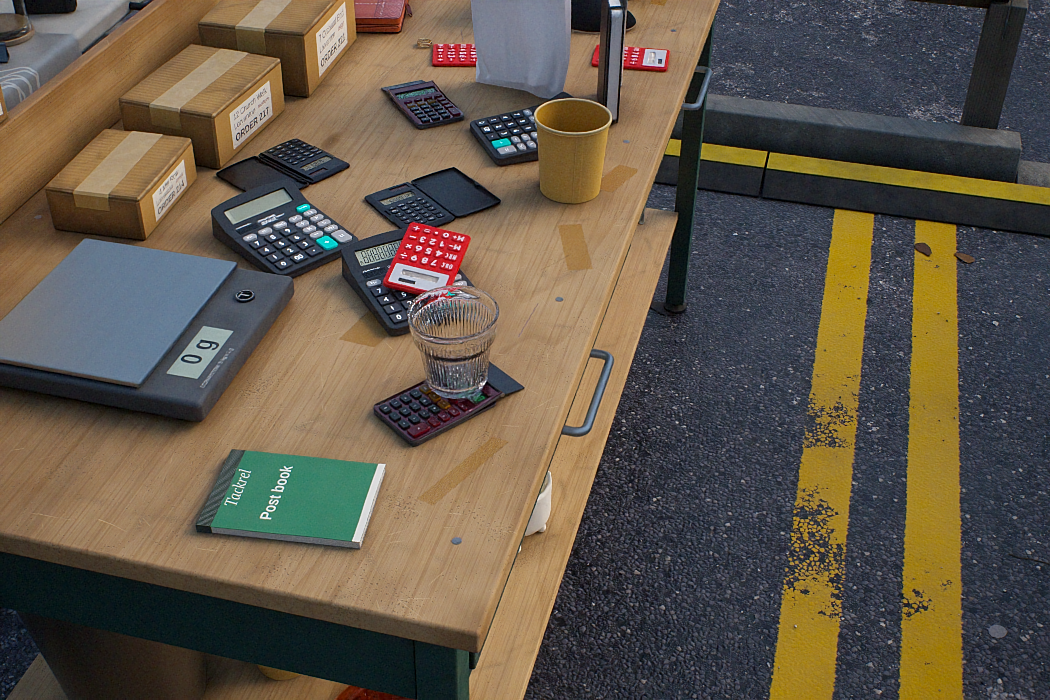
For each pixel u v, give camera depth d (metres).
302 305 1.470
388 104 1.883
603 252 1.569
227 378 1.329
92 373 1.296
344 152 1.763
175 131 1.704
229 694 1.752
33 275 1.511
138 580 1.162
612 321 2.463
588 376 2.325
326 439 1.285
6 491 1.218
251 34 1.852
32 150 1.637
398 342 1.416
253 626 1.215
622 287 2.556
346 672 1.219
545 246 1.578
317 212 1.601
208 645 1.249
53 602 1.273
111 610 1.257
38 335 1.346
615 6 1.756
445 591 1.125
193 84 1.742
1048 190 3.327
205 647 1.252
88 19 2.368
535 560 1.959
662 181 3.418
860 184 3.352
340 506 1.196
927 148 3.450
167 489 1.224
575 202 1.659
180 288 1.419
